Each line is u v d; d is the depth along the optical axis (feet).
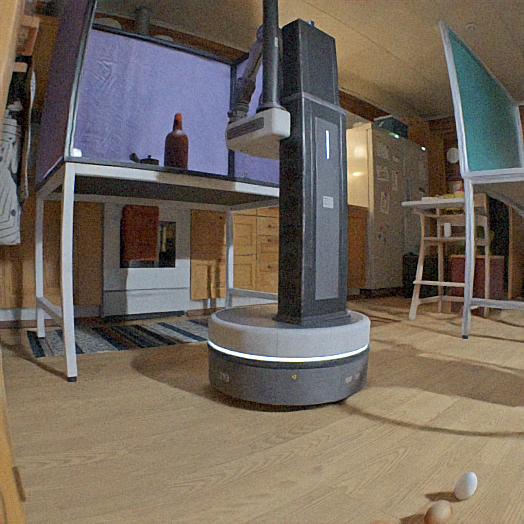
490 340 5.816
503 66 10.186
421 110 15.796
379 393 3.792
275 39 3.471
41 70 6.878
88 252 7.091
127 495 1.950
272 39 3.461
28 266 6.376
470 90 6.604
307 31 3.539
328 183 3.678
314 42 3.609
